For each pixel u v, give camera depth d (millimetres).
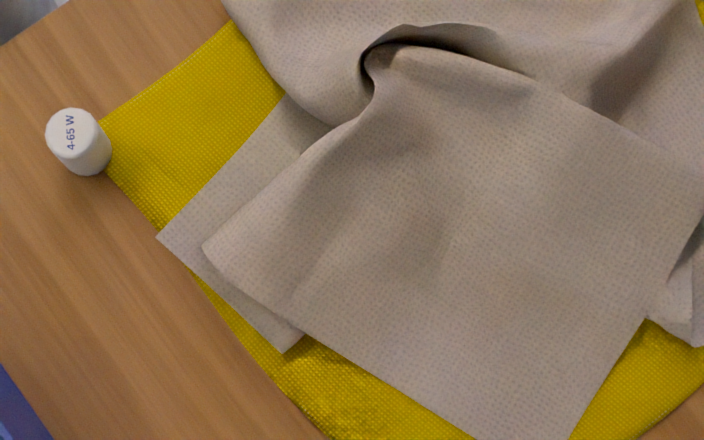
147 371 569
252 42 576
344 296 562
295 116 585
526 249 563
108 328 572
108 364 569
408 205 560
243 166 581
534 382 569
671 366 572
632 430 567
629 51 564
